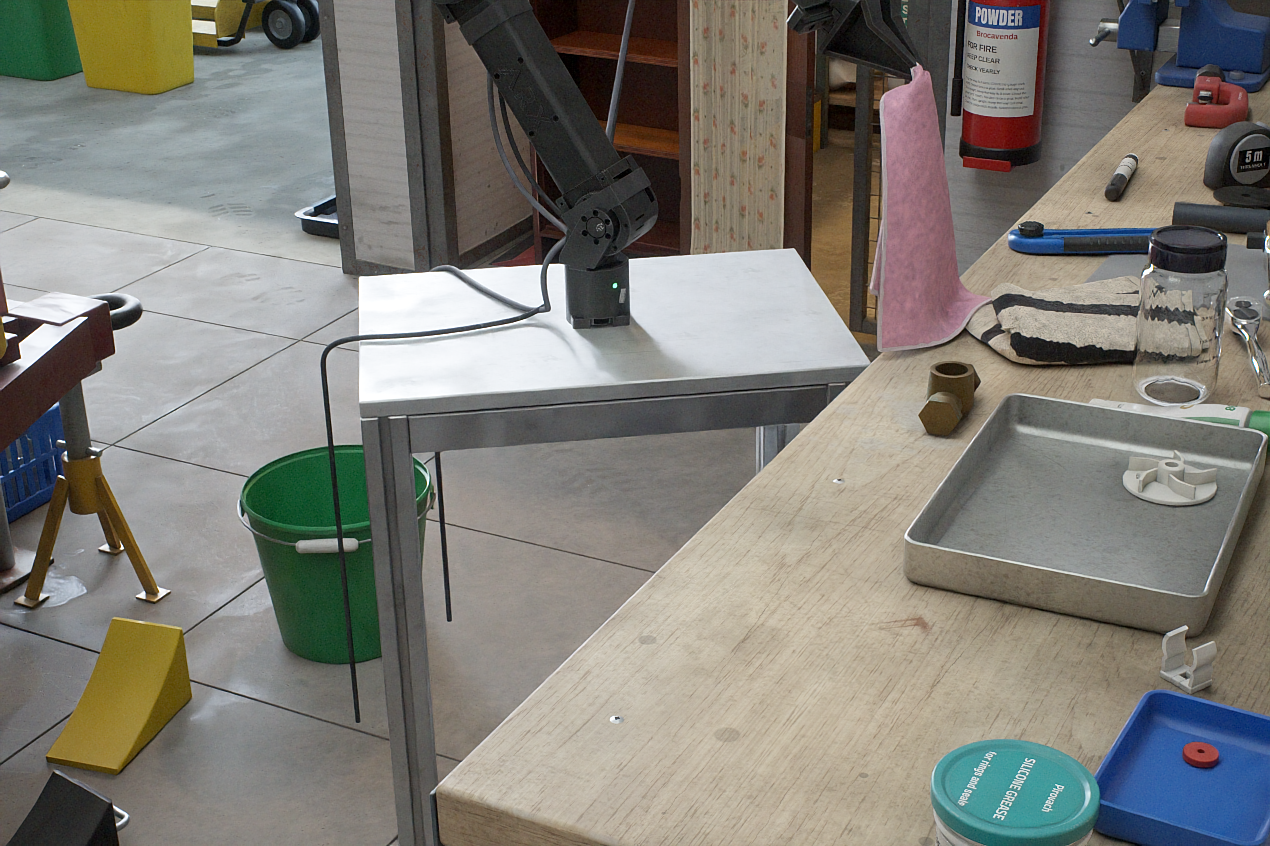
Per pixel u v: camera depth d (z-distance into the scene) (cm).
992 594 115.6
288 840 241.5
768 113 355.1
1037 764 91.3
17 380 263.7
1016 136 335.9
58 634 291.1
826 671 109.0
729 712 105.2
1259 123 191.1
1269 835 90.9
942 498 124.1
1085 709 104.7
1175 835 91.5
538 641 285.8
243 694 273.9
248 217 485.7
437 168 419.7
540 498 331.0
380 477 160.3
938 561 116.4
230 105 594.0
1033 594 114.3
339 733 263.9
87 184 516.7
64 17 627.8
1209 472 128.5
